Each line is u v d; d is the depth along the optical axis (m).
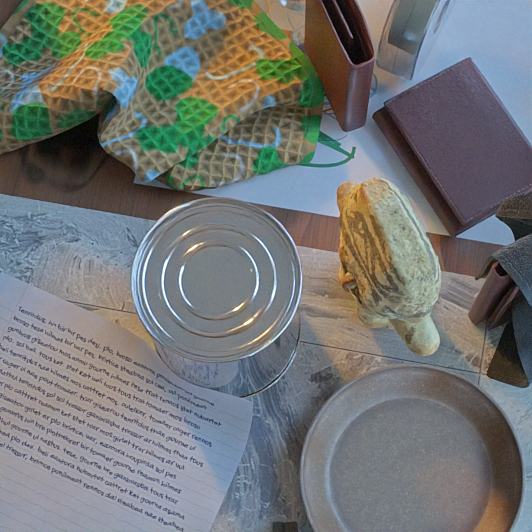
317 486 0.764
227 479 0.776
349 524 0.764
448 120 0.830
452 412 0.786
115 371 0.796
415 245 0.661
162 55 0.837
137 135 0.816
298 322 0.768
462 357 0.802
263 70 0.837
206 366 0.697
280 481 0.776
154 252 0.702
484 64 0.869
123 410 0.789
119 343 0.798
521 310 0.730
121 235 0.826
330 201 0.836
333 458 0.776
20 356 0.799
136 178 0.840
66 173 0.842
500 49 0.872
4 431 0.784
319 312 0.810
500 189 0.815
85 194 0.837
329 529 0.754
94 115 0.812
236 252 0.702
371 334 0.806
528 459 0.781
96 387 0.793
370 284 0.690
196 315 0.690
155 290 0.695
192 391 0.774
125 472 0.777
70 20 0.874
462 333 0.807
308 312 0.810
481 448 0.779
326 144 0.849
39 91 0.806
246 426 0.773
